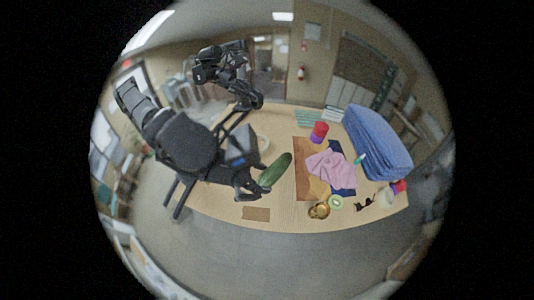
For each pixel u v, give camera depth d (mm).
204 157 101
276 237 767
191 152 90
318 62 1317
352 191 321
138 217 503
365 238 617
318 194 325
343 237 696
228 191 333
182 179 318
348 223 254
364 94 1517
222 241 706
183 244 582
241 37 2048
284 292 377
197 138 97
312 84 1751
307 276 487
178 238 606
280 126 534
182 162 81
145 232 429
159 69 897
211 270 476
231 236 750
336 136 504
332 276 430
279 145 456
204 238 691
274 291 390
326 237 729
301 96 2044
